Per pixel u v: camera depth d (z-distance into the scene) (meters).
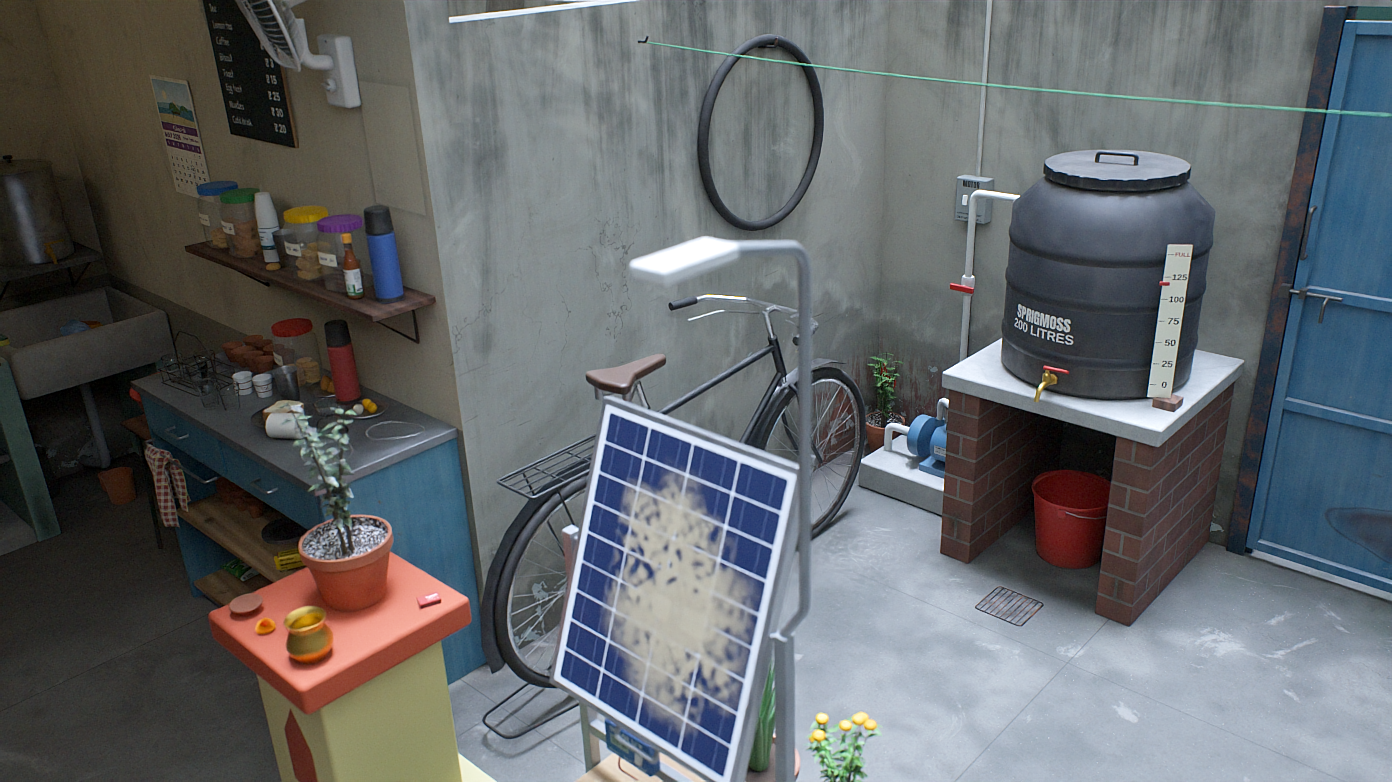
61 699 3.588
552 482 3.196
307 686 2.491
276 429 3.255
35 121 4.610
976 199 3.971
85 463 5.012
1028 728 3.287
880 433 4.833
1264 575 3.967
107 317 4.961
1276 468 3.927
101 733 3.430
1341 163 3.489
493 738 3.333
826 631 3.754
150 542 4.469
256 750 3.329
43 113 4.624
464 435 3.323
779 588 2.149
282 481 3.176
